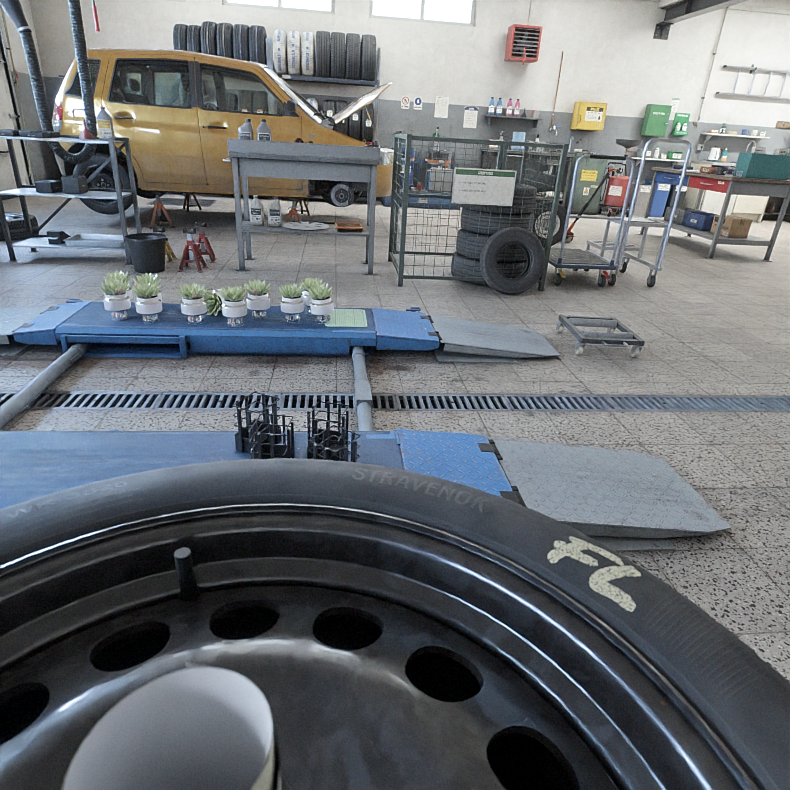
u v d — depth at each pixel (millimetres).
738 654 349
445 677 476
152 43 7909
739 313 4039
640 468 1938
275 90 5403
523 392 2560
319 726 325
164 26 7836
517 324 3492
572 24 8346
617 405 2494
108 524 431
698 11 7544
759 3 8477
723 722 308
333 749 317
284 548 461
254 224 4378
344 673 343
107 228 5621
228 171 5576
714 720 310
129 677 334
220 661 346
